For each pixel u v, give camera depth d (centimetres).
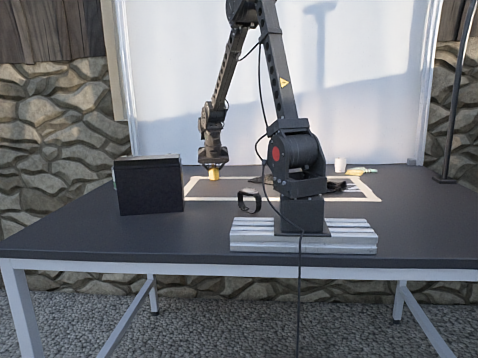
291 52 135.0
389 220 81.0
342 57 134.0
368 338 150.4
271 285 178.7
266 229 67.9
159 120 148.7
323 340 150.6
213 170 123.1
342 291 175.3
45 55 156.1
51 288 194.6
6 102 165.4
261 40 69.6
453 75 141.0
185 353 145.8
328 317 166.1
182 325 164.0
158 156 90.2
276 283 178.0
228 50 88.1
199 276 181.7
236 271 68.2
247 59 138.0
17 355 147.1
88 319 169.9
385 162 142.9
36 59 157.0
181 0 134.7
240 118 144.4
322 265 64.7
